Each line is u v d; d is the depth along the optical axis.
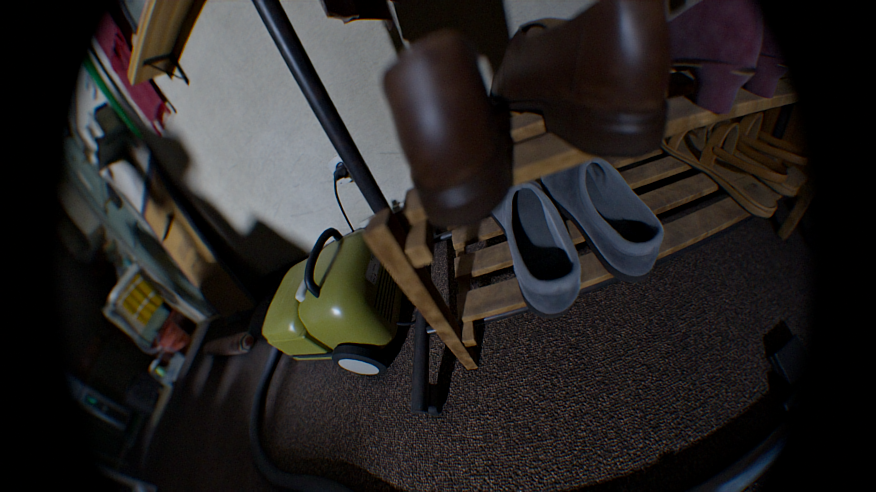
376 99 0.421
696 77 0.079
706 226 0.161
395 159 0.519
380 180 0.559
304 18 0.296
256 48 0.312
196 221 0.630
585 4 0.267
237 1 0.238
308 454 0.333
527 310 0.280
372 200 0.273
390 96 0.082
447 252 0.549
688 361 0.177
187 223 0.567
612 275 0.201
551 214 0.235
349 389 0.406
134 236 0.680
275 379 0.514
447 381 0.342
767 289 0.128
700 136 0.213
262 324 0.594
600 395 0.225
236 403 0.513
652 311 0.246
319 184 0.560
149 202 0.522
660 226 0.154
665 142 0.255
